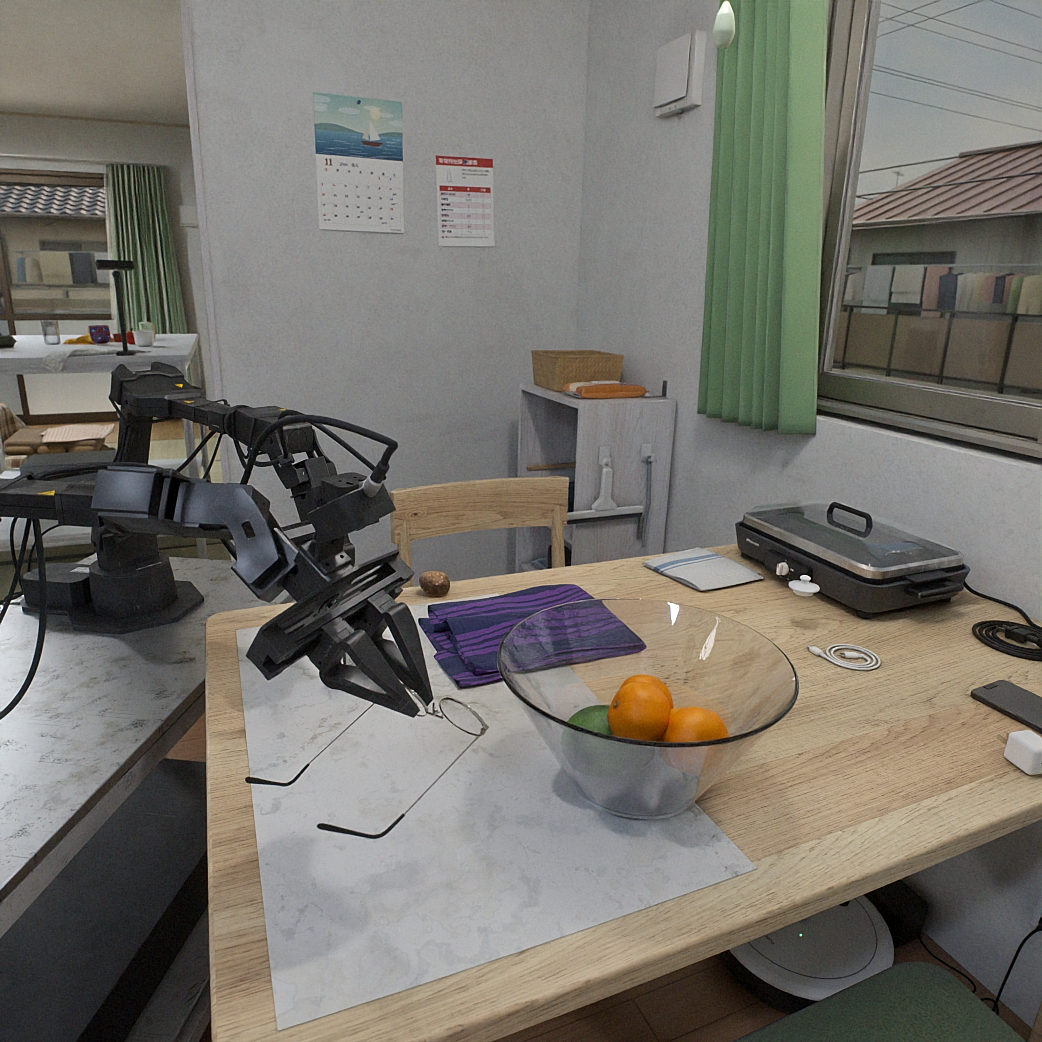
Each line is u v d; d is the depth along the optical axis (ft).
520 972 1.697
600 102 7.222
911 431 4.636
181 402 3.169
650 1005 4.051
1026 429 3.968
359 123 6.710
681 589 3.960
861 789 2.372
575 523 6.357
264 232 6.671
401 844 2.083
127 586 3.832
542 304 7.943
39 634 2.035
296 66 6.374
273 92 6.365
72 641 3.658
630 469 6.501
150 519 1.776
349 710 2.739
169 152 19.065
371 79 6.641
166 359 8.912
